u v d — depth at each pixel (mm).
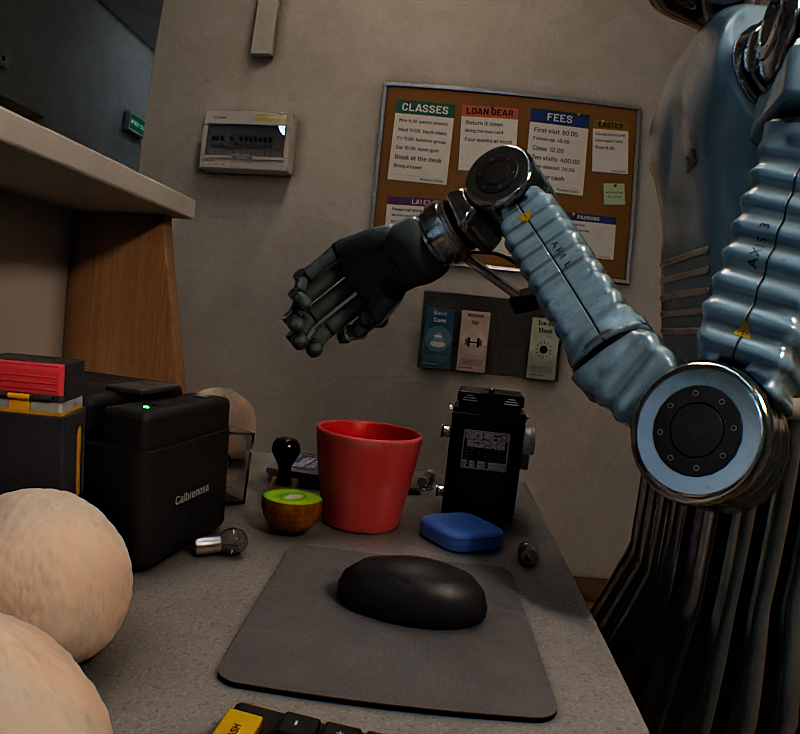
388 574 430
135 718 289
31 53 3549
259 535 581
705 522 529
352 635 400
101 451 456
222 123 2222
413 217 599
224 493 577
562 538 2294
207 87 2315
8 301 786
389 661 370
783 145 379
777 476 383
